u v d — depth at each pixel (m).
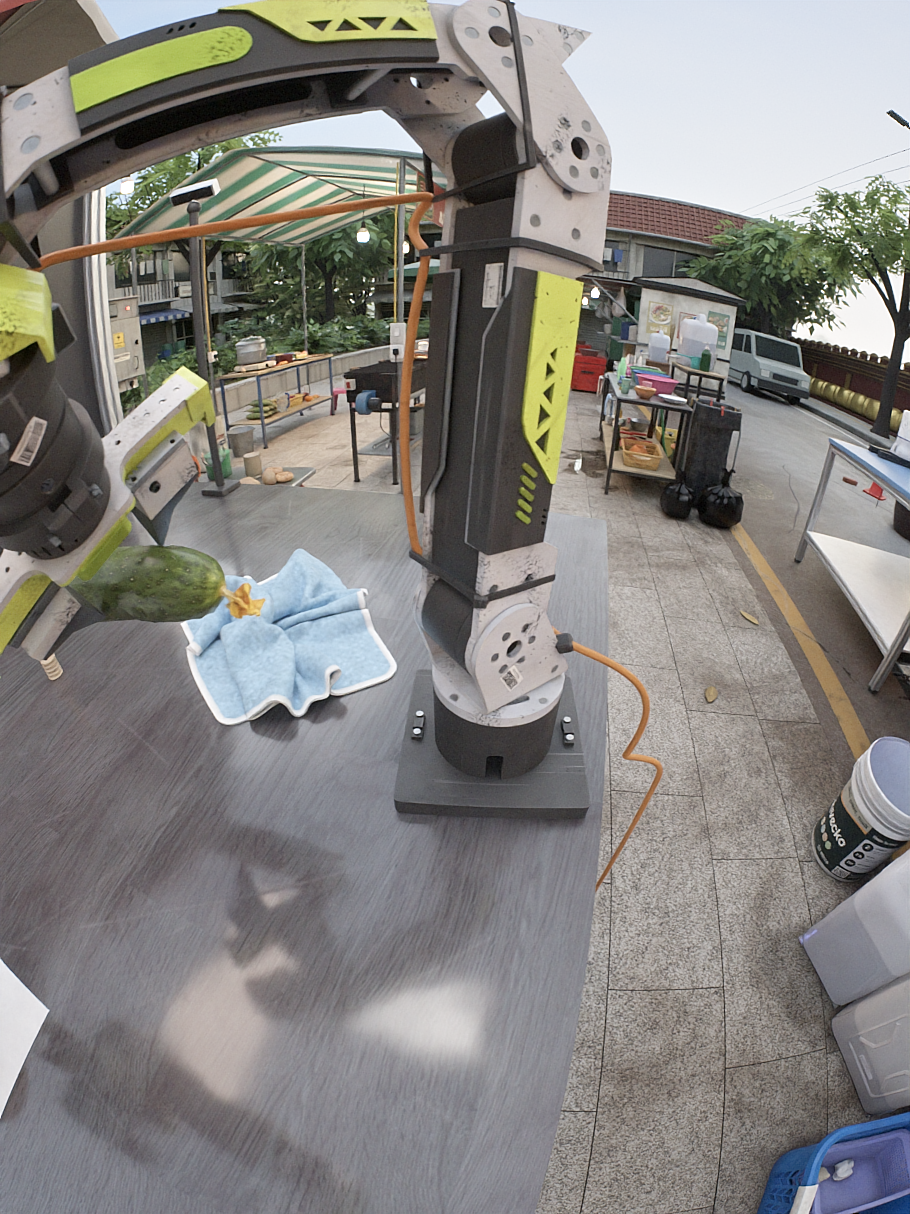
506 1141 0.144
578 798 0.326
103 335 0.725
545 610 0.287
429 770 0.344
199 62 0.054
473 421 0.217
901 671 1.222
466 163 0.155
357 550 0.654
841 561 2.177
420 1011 0.211
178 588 0.237
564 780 0.339
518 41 0.091
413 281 7.725
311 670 0.431
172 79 0.054
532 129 0.121
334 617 0.492
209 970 0.212
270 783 0.340
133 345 2.487
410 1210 0.103
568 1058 0.186
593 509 3.076
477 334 0.196
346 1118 0.150
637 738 0.343
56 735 0.344
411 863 0.295
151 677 0.425
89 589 0.236
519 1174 0.125
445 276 0.193
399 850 0.303
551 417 0.207
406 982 0.226
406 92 0.128
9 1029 0.118
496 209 0.160
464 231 0.179
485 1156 0.136
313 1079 0.168
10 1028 0.120
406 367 0.227
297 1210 0.091
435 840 0.311
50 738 0.339
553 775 0.343
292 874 0.280
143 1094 0.128
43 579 0.164
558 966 0.236
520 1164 0.131
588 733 0.397
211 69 0.058
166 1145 0.104
